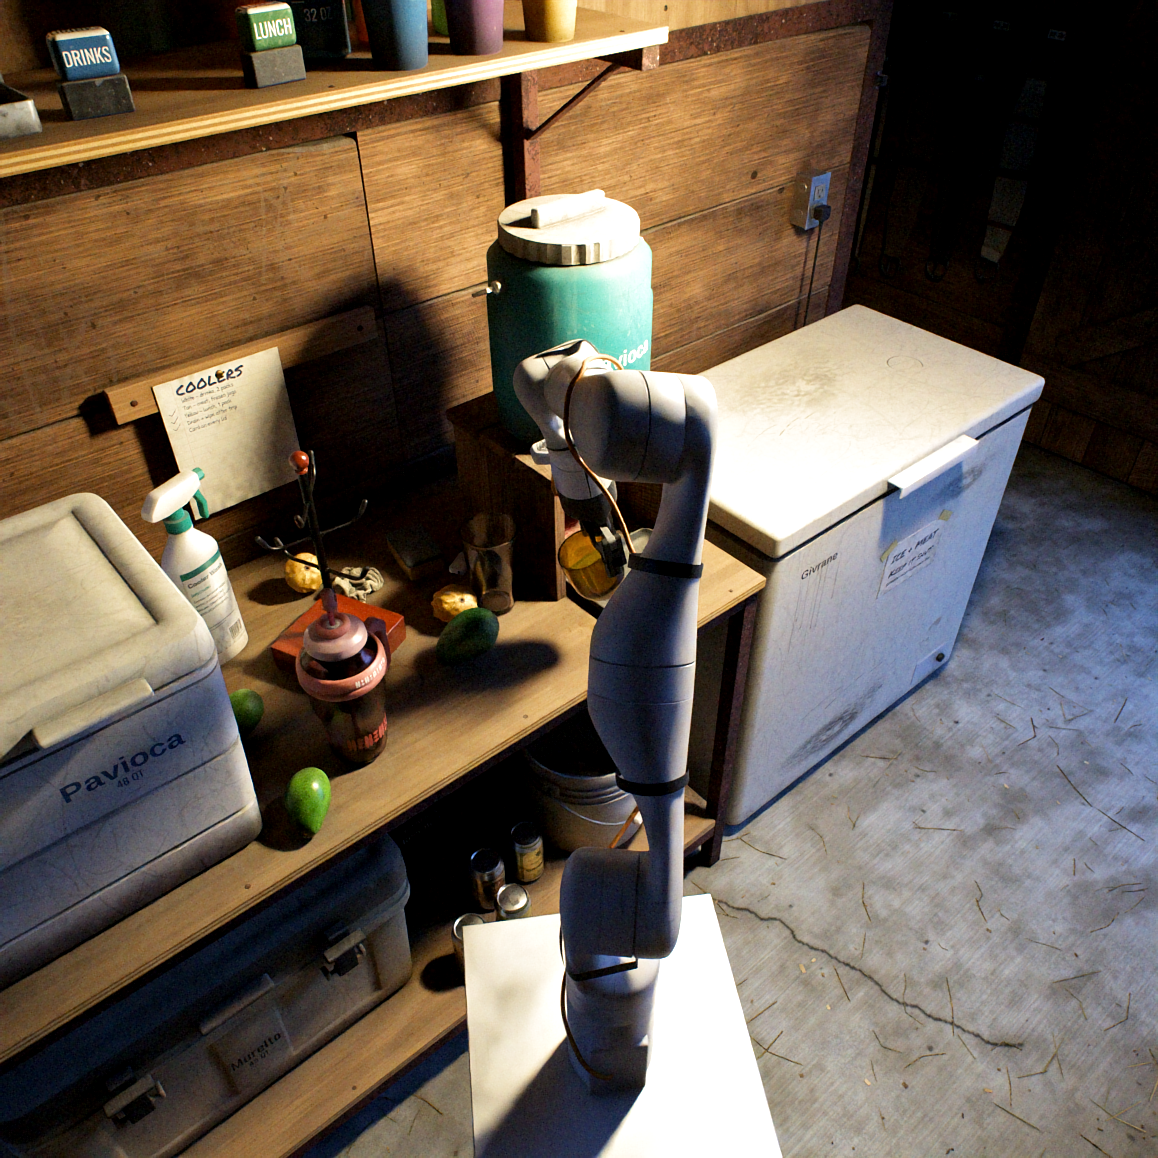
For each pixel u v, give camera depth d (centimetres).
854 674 215.2
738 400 195.5
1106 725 242.1
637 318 135.8
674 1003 109.9
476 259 166.0
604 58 134.5
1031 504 313.8
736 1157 97.8
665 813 82.6
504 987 111.5
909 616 219.6
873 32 202.2
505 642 149.4
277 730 136.1
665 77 173.0
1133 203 281.0
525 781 192.1
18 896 101.1
